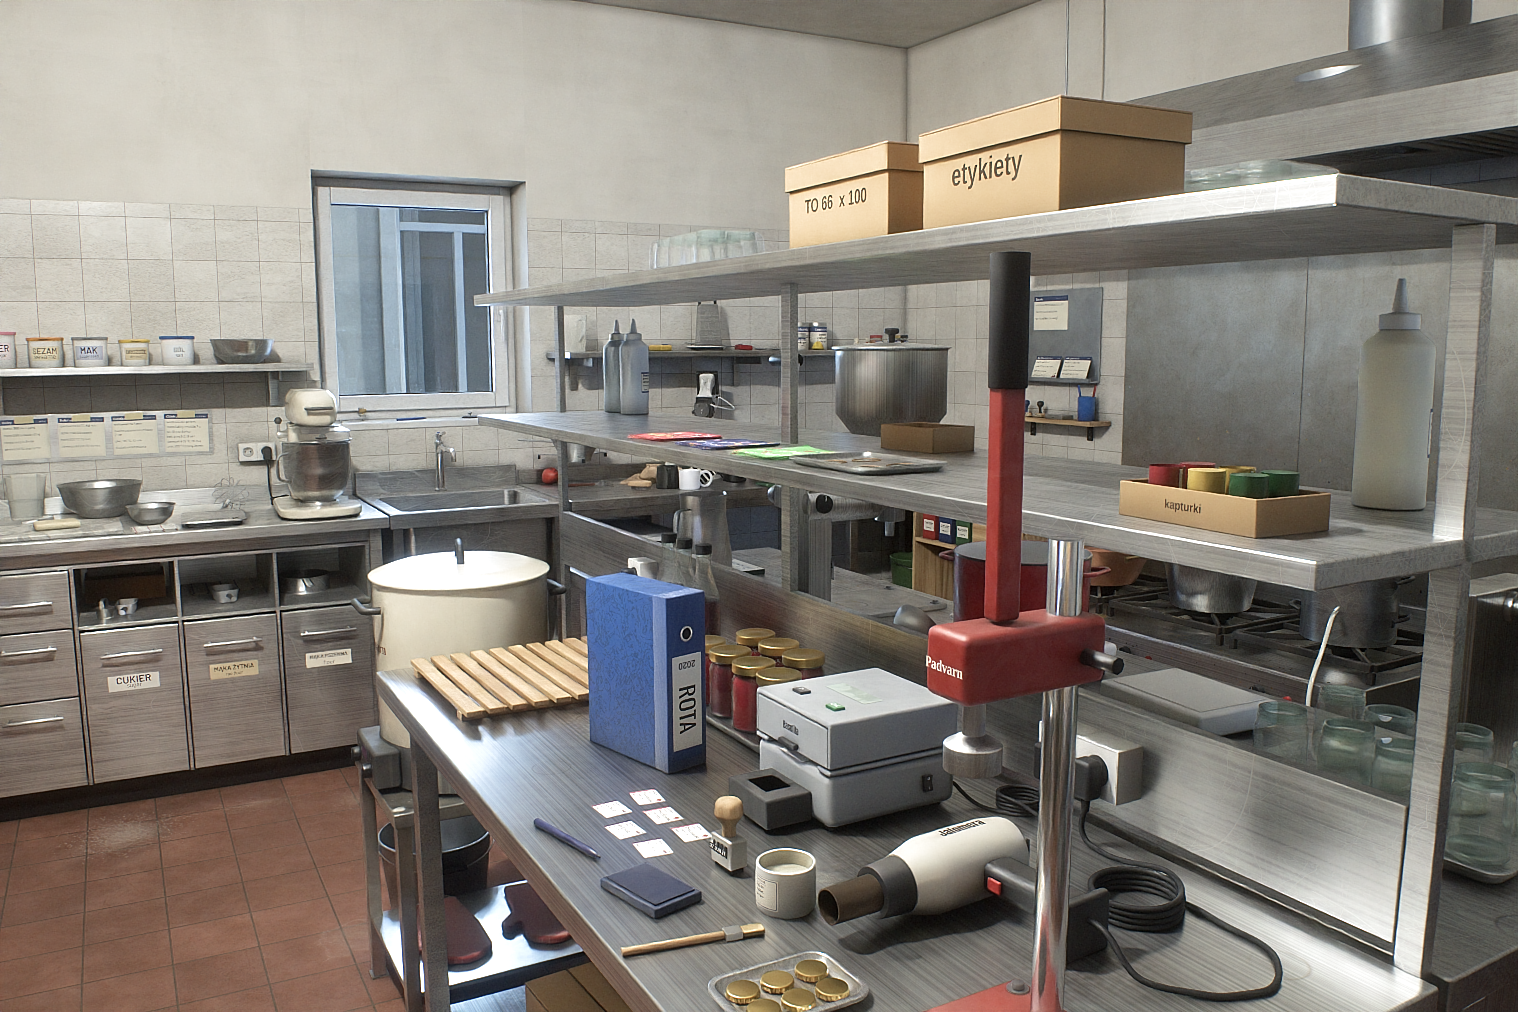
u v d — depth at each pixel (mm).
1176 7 4166
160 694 3702
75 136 3951
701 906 1227
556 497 4470
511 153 4706
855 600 2656
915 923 1187
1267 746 1642
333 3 4307
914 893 1163
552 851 1363
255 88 4214
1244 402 4041
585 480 4999
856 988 1054
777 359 2710
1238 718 1740
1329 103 2846
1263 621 3582
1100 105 1143
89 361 3873
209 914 2995
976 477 1497
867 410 2510
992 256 853
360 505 3974
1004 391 858
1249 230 1058
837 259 1468
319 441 3841
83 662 3581
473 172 4641
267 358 4347
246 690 3831
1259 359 3974
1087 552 2089
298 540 3876
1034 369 4924
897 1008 1032
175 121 4099
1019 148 1189
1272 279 3903
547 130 4767
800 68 5300
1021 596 1976
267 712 3872
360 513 4031
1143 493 1131
